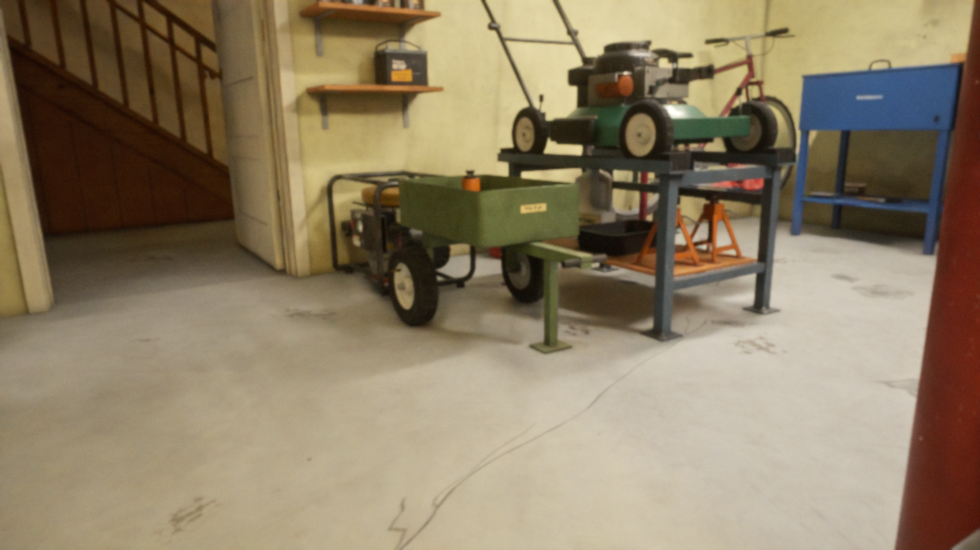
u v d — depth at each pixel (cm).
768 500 110.7
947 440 52.7
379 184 240.8
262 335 204.2
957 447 52.1
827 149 389.9
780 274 273.4
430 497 113.4
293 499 113.5
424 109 299.9
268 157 282.3
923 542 55.5
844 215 386.5
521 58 322.4
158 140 441.9
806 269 281.7
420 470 122.3
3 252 226.1
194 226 439.1
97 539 103.3
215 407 151.7
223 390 161.5
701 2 380.0
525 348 188.2
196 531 104.9
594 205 257.9
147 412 149.6
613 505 110.1
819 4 382.0
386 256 271.9
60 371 176.3
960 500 52.6
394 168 297.5
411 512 109.1
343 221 273.7
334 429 139.6
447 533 103.3
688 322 210.0
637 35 359.0
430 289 200.7
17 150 221.8
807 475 118.3
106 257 335.7
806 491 113.2
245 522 107.1
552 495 113.3
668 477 118.5
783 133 412.8
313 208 281.1
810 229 384.6
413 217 214.4
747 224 407.3
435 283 201.8
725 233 375.9
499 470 121.9
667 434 134.8
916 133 347.2
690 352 182.6
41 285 232.7
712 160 224.9
